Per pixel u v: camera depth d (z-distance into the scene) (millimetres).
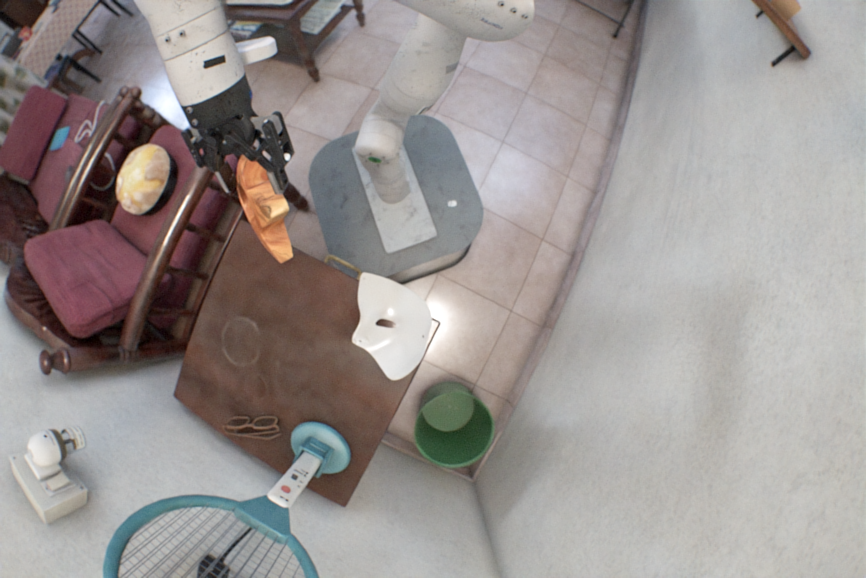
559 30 1279
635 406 514
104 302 517
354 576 435
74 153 715
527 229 1220
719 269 421
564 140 1241
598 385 674
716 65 505
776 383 234
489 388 1190
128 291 591
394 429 1184
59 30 726
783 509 141
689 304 478
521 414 1011
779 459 182
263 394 601
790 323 239
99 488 277
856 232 134
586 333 851
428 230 910
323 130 1250
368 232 921
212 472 504
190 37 174
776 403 223
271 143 293
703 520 244
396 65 384
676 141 686
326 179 931
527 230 1220
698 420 349
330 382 602
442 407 1184
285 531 319
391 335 602
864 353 105
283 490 388
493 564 613
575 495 536
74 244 568
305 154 1245
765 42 288
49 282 438
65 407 343
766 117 325
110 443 374
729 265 397
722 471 260
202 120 243
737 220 398
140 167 658
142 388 583
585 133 1243
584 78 1260
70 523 183
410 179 918
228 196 747
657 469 379
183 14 154
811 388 175
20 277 401
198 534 345
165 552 272
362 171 921
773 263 294
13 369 274
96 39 1361
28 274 441
